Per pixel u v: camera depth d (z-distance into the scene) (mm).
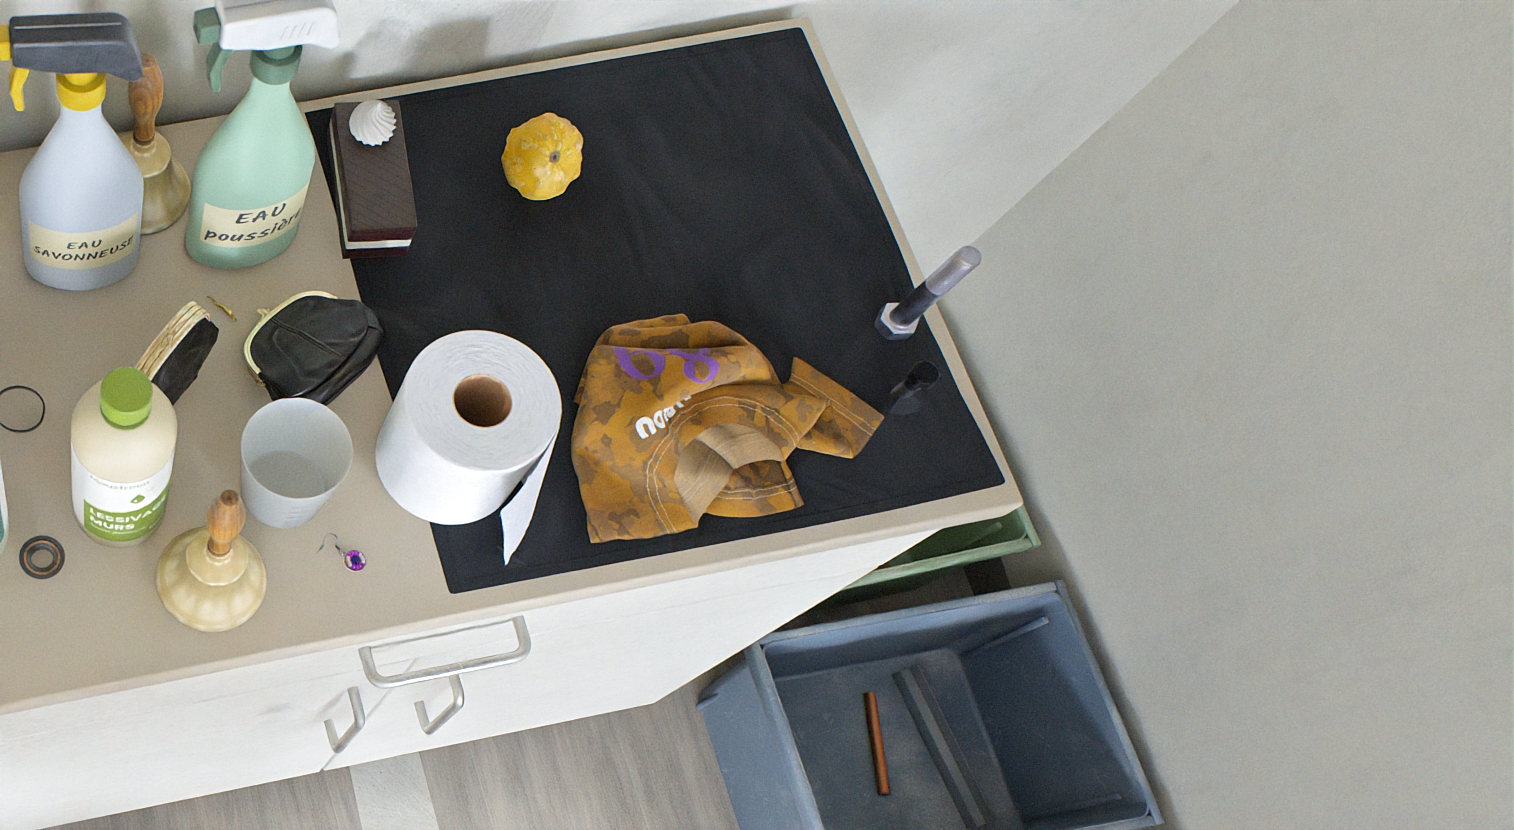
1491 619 1221
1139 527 1573
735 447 1039
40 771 1330
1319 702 1397
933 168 1533
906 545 1175
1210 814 1554
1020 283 1676
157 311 1097
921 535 1151
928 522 1051
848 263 1116
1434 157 1194
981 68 1358
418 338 1091
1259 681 1460
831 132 1154
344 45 1126
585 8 1145
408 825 1776
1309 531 1373
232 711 1250
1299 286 1334
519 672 1354
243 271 1109
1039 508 1716
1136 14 1324
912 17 1253
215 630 1014
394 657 1178
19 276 1106
